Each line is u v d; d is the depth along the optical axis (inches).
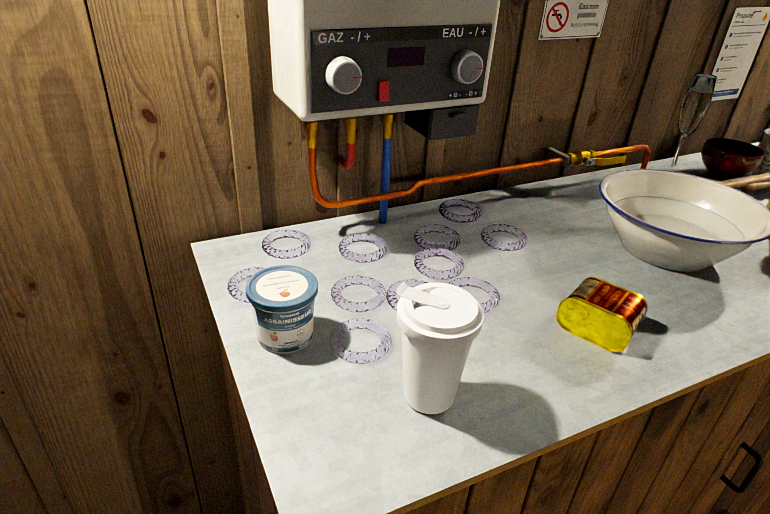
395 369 27.46
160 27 29.86
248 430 34.32
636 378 27.68
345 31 27.97
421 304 23.21
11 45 27.42
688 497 40.79
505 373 27.56
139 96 31.19
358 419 24.63
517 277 35.09
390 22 28.90
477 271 35.48
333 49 28.20
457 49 31.34
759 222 36.10
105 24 28.69
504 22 39.04
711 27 48.39
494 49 39.84
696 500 42.23
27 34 27.47
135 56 30.06
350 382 26.56
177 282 38.44
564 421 25.06
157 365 41.33
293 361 27.62
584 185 48.06
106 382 40.14
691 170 52.23
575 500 31.07
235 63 32.20
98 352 38.57
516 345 29.43
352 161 36.61
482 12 30.94
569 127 47.19
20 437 39.01
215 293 32.20
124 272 36.31
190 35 30.71
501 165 45.59
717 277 36.16
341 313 31.12
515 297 33.20
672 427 31.77
